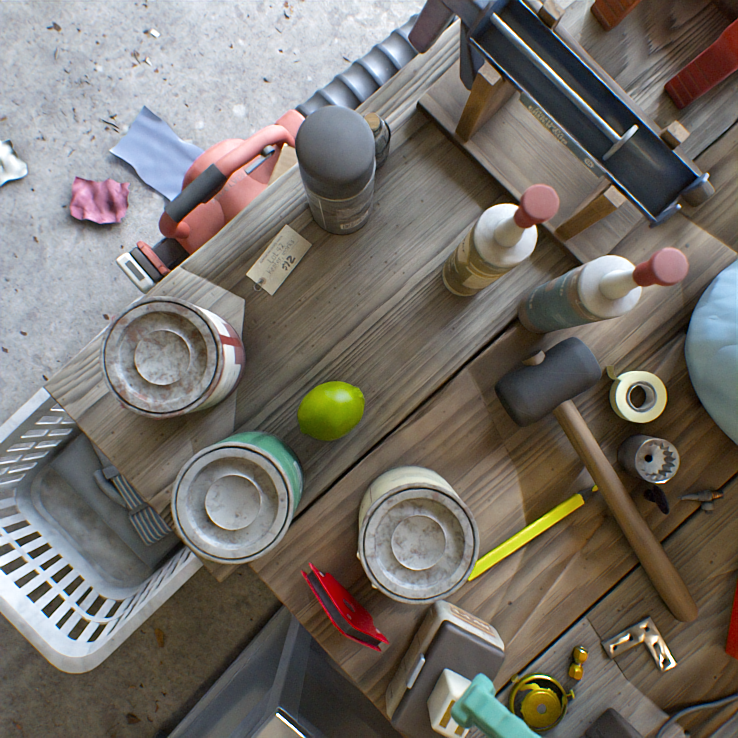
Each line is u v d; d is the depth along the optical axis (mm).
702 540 754
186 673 1447
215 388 629
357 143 546
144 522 1384
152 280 1237
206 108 1458
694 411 755
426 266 748
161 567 1411
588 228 735
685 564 753
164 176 1455
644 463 725
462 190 749
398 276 747
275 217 743
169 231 1151
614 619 750
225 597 1451
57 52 1447
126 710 1442
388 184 747
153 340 621
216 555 614
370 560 618
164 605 1447
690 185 598
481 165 734
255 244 742
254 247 742
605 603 750
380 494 634
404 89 748
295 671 873
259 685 1233
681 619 730
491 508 747
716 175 758
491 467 748
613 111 608
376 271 746
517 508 748
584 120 620
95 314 1448
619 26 756
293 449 742
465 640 671
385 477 705
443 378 747
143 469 737
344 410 685
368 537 618
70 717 1439
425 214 748
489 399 748
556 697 731
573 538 750
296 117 1246
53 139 1448
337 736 1136
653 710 751
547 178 734
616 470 752
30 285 1444
